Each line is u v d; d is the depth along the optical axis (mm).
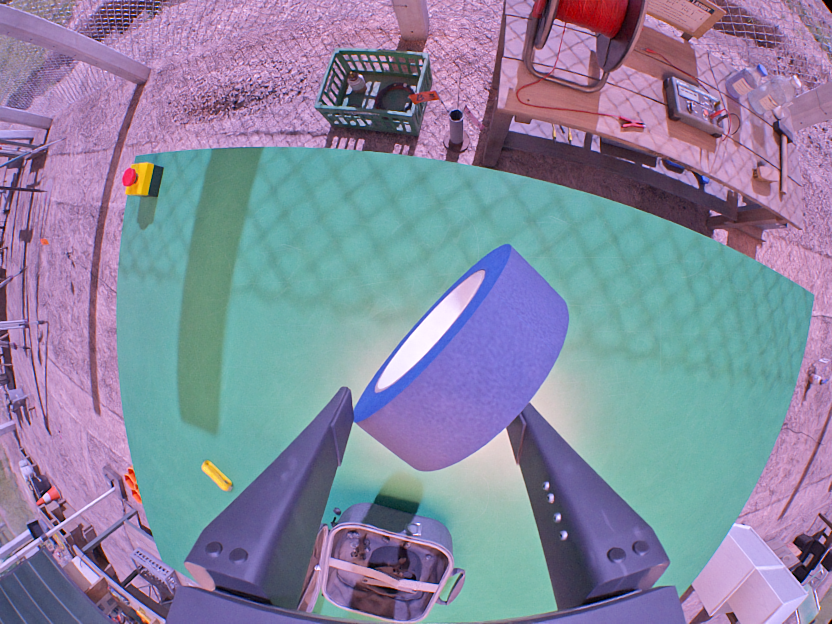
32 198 1802
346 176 526
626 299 493
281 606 59
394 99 1321
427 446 131
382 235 532
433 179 510
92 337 1781
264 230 557
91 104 1562
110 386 1806
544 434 108
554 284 507
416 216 521
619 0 392
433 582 546
